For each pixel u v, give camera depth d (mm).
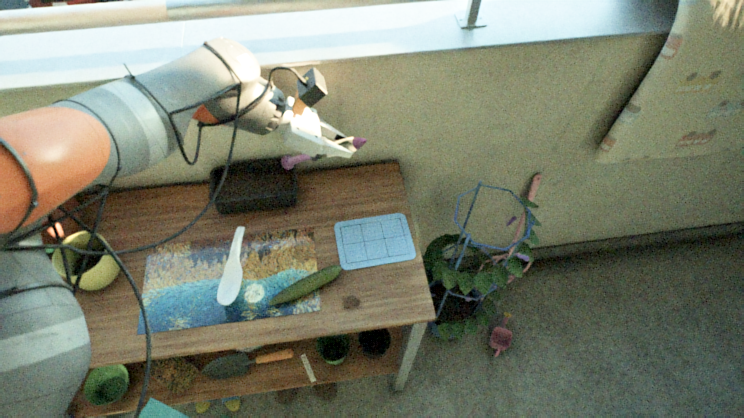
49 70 906
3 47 944
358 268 1060
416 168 1298
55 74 900
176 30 978
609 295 1839
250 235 1105
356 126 1121
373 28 985
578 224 1737
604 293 1844
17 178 490
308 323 988
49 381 513
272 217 1136
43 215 553
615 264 1915
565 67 1056
